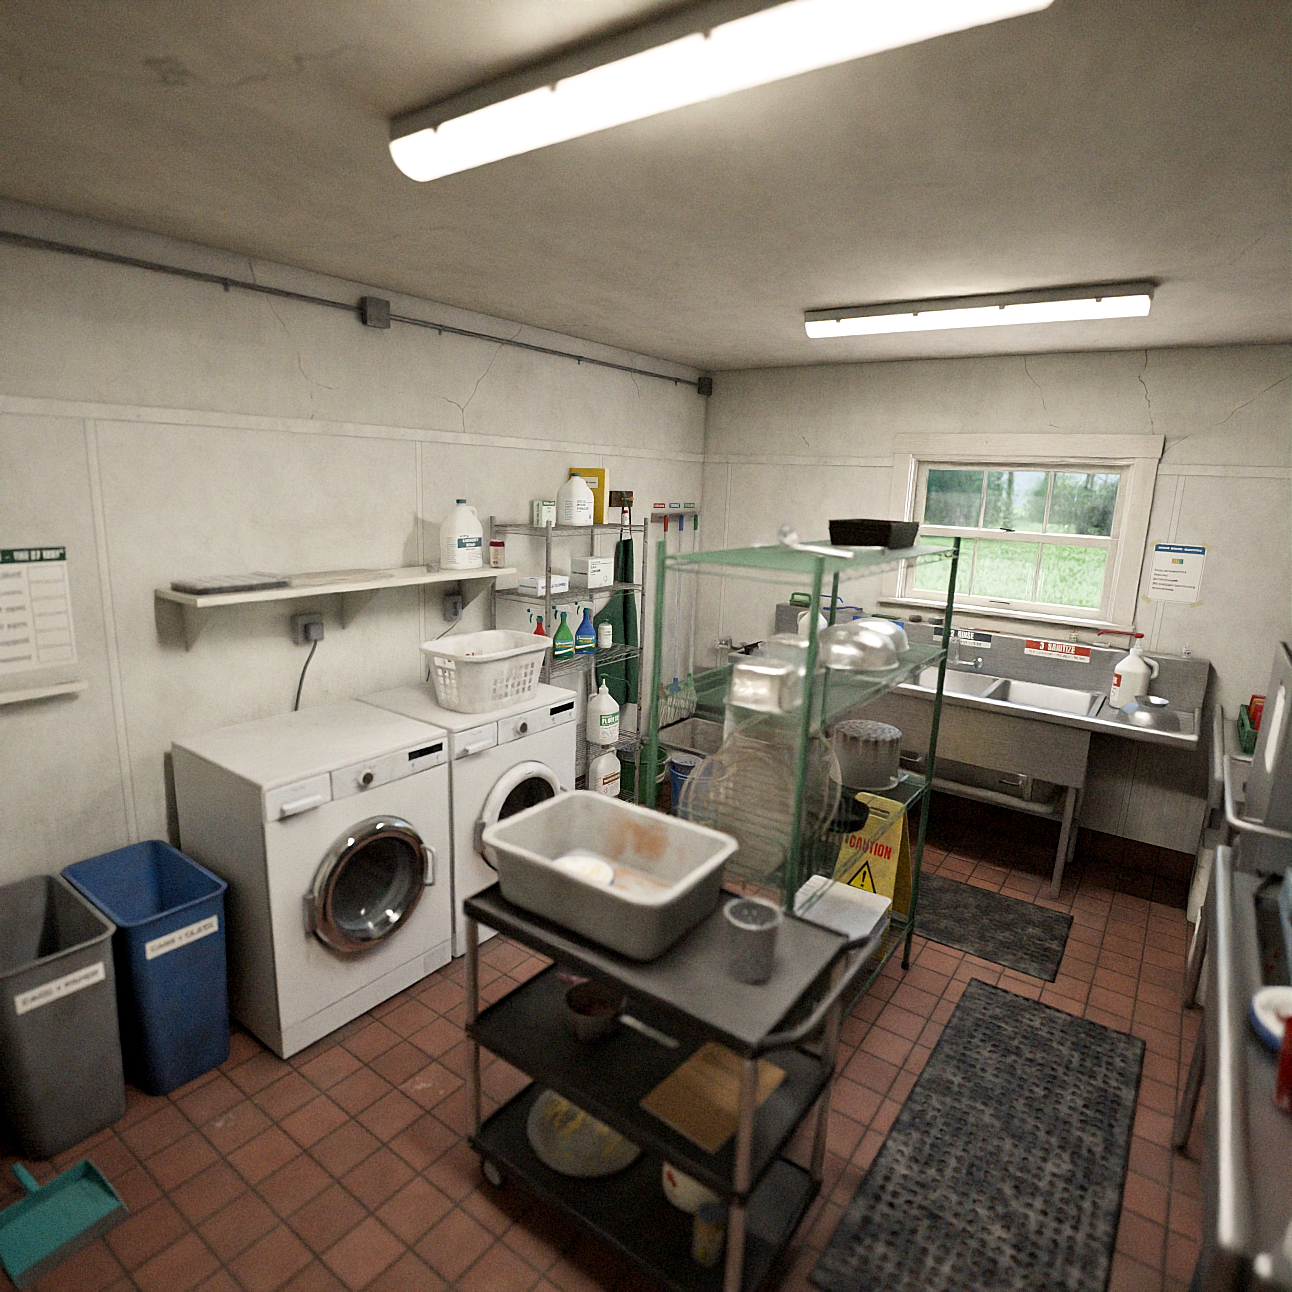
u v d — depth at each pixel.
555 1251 1.866
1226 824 2.693
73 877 2.412
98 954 2.054
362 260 2.608
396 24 1.206
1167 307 2.783
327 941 2.456
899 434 4.294
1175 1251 1.900
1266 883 2.019
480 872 3.025
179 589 2.458
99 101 1.481
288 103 1.482
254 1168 2.053
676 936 1.723
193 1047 2.324
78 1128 2.085
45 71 1.364
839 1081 2.453
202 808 2.494
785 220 2.066
